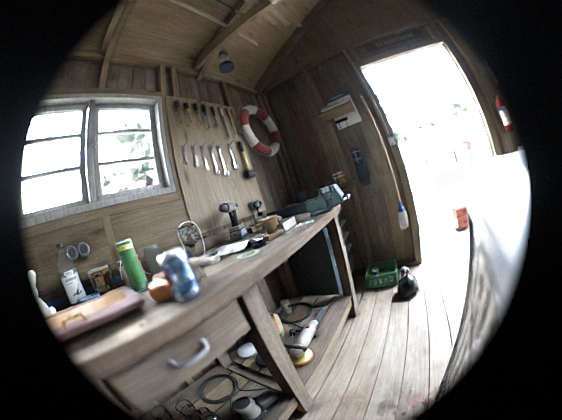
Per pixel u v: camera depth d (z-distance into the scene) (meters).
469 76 0.740
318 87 1.697
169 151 0.994
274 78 1.947
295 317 1.156
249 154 1.679
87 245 0.498
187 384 0.651
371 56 1.294
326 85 1.646
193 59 1.200
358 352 0.816
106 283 0.455
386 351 0.716
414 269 1.390
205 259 0.404
